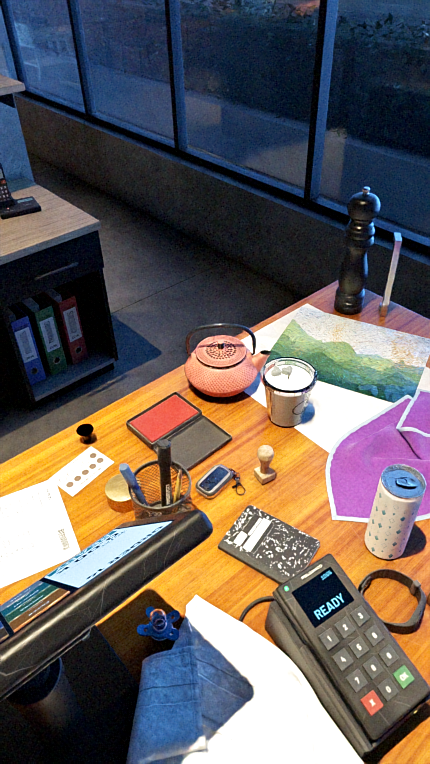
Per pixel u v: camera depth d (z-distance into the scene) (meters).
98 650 0.648
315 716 0.574
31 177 2.380
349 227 1.063
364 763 0.564
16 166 2.316
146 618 0.683
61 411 2.346
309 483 0.835
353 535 0.765
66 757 0.567
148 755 0.552
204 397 0.985
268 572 0.717
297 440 0.902
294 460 0.870
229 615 0.684
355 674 0.557
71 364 2.426
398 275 2.448
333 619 0.588
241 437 0.910
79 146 4.115
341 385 0.999
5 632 0.377
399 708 0.545
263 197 2.875
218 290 3.045
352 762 0.550
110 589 0.376
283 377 0.894
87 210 3.885
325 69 2.374
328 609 0.593
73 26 3.600
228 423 0.935
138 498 0.717
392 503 0.661
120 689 0.615
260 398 0.979
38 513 0.805
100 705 0.603
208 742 0.578
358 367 1.036
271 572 0.717
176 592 0.708
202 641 0.654
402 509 0.661
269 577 0.717
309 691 0.590
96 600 0.370
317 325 1.141
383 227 2.492
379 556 0.732
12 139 2.252
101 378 2.503
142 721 0.573
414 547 0.749
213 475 0.835
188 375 0.971
